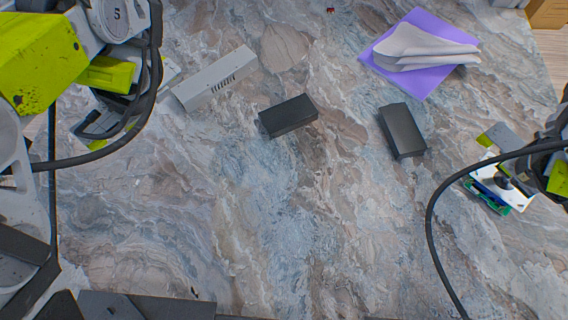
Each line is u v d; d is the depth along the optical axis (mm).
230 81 668
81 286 496
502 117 615
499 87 646
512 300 473
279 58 695
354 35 720
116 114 401
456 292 479
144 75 332
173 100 651
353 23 737
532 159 350
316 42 714
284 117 597
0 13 218
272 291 486
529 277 486
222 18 755
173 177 575
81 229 536
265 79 670
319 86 658
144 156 595
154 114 637
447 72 655
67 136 619
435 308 471
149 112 274
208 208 547
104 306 440
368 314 469
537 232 516
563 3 1639
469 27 723
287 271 498
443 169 569
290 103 611
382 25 732
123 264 509
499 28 719
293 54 699
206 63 694
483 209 535
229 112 635
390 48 646
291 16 753
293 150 593
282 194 555
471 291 480
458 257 502
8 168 187
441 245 511
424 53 610
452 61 619
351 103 638
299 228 528
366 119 620
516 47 693
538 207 534
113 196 561
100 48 261
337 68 679
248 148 597
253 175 573
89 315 435
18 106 186
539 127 603
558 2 1636
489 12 743
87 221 542
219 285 492
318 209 542
